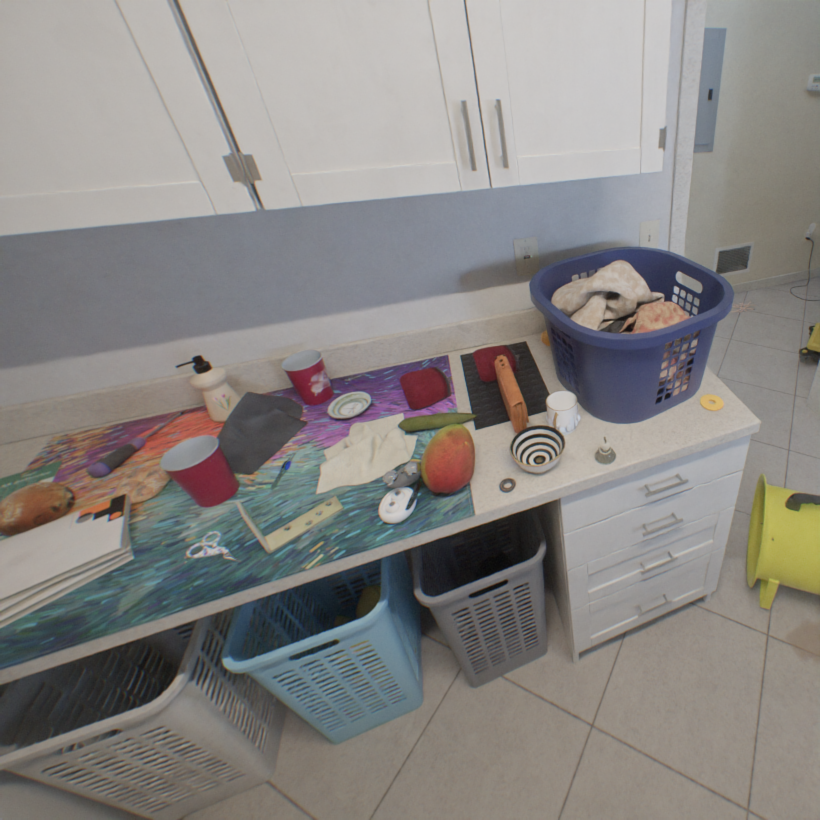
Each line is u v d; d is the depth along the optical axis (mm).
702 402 1155
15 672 676
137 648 1279
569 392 1074
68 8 578
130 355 1062
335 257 1125
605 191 1312
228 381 1156
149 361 1083
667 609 1479
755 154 3095
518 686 1405
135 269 985
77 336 1005
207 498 882
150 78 636
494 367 1262
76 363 1029
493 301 1349
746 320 3302
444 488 878
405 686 1260
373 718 1287
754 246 3505
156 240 974
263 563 799
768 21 2673
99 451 1020
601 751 1276
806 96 3022
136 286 1001
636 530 1171
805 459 2184
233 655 978
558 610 1590
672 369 1049
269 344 1168
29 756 832
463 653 1255
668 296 1322
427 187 836
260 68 675
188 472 837
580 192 1285
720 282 1126
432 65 753
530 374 1258
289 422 1077
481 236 1239
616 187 1319
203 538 834
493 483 947
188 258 1012
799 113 3067
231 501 908
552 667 1449
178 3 632
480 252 1260
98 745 901
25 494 847
